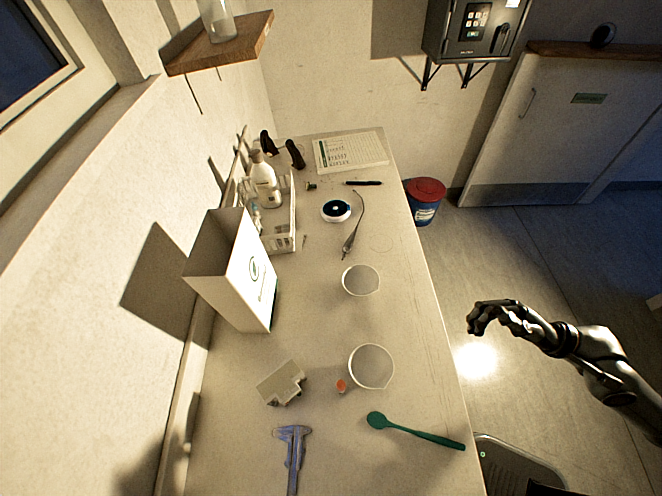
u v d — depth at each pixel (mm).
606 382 311
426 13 1010
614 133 1291
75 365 271
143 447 360
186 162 527
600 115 1217
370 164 801
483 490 374
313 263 637
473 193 1763
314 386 488
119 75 387
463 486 381
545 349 385
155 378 401
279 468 425
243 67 930
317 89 1307
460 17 860
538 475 865
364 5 998
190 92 546
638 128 1244
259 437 453
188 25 533
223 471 431
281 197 777
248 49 432
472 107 1376
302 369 507
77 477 256
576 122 1269
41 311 238
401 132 1520
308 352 523
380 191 744
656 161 1584
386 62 1195
